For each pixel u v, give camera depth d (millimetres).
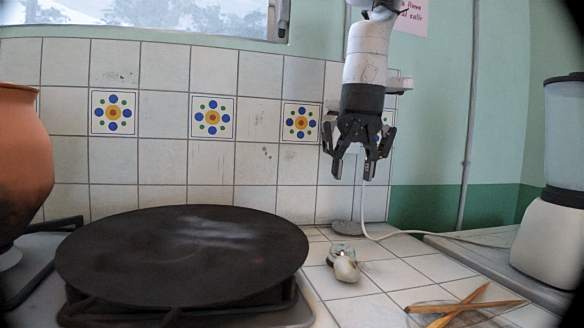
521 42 875
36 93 312
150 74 604
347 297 421
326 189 739
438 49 788
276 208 711
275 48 673
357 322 360
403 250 604
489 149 881
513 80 880
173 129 629
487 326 339
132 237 340
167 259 291
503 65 861
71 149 579
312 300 295
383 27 441
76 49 558
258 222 426
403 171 802
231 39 646
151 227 379
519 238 479
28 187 275
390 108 760
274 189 704
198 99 634
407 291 438
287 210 719
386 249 611
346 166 746
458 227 865
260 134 679
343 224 713
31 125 291
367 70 445
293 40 681
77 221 402
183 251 313
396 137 784
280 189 708
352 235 685
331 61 704
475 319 359
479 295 420
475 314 368
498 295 417
